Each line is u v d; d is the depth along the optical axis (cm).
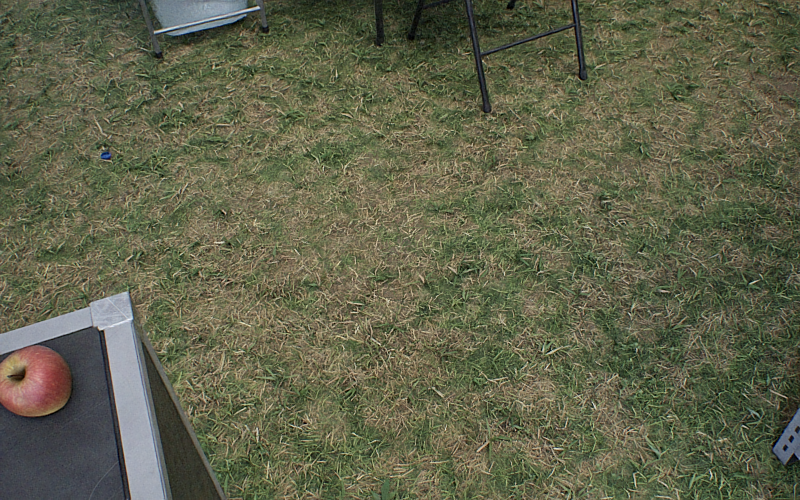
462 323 190.9
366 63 270.5
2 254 215.1
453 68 264.7
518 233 210.9
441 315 192.9
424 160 233.6
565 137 235.5
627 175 224.7
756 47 265.6
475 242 207.9
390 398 177.3
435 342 187.4
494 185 224.5
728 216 211.2
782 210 212.0
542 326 189.1
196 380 183.3
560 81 257.7
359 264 206.0
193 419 174.4
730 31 273.1
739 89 249.9
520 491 158.2
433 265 204.5
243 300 199.4
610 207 213.6
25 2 312.2
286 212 221.0
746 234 206.6
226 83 266.4
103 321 75.5
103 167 238.7
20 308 201.3
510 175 227.1
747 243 204.4
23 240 218.5
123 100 262.5
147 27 294.3
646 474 161.7
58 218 224.0
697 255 202.3
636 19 281.4
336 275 203.5
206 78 269.0
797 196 215.4
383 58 272.1
